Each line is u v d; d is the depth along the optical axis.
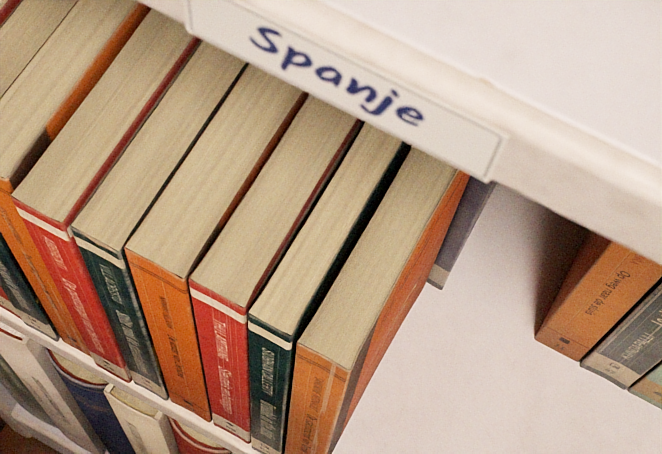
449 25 0.143
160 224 0.303
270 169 0.309
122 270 0.315
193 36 0.329
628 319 0.415
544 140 0.138
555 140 0.138
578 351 0.467
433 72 0.141
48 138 0.314
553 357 0.479
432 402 0.467
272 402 0.364
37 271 0.376
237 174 0.310
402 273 0.310
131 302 0.342
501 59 0.142
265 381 0.344
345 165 0.310
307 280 0.295
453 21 0.144
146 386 0.454
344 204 0.305
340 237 0.301
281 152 0.311
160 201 0.305
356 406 0.462
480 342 0.479
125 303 0.348
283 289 0.294
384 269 0.304
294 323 0.290
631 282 0.392
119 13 0.325
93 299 0.361
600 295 0.413
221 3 0.148
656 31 0.145
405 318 0.482
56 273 0.355
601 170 0.138
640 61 0.143
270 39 0.149
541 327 0.475
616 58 0.143
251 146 0.314
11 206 0.320
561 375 0.476
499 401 0.469
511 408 0.468
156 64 0.324
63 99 0.312
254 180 0.307
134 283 0.330
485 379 0.473
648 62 0.143
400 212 0.311
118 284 0.332
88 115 0.316
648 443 0.466
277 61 0.153
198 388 0.408
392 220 0.310
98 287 0.348
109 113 0.317
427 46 0.142
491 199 0.508
